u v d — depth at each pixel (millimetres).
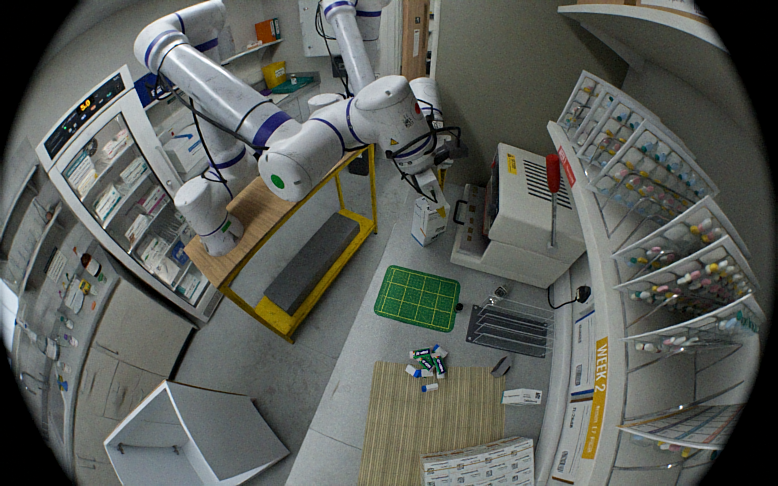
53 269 426
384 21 1422
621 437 100
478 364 588
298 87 1854
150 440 568
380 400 537
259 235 890
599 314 195
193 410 608
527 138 723
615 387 134
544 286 692
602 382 147
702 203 72
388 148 413
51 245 406
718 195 108
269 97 1787
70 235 579
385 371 583
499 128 741
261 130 325
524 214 541
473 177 953
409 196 965
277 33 1580
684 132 180
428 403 530
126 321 805
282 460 1005
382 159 2650
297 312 1465
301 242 1975
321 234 1705
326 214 2157
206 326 1504
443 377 559
